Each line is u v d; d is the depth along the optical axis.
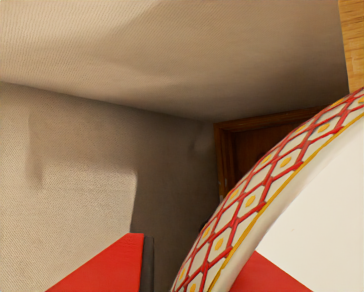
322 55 0.927
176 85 1.051
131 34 0.785
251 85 1.083
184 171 1.292
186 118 1.329
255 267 0.126
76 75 0.954
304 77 1.051
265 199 0.120
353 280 0.184
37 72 0.925
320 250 0.182
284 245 0.179
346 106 0.129
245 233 0.117
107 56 0.869
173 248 1.222
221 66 0.953
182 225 1.257
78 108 1.080
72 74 0.947
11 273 0.914
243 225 0.120
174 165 1.269
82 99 1.092
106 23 0.741
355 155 0.175
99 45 0.820
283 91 1.143
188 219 1.276
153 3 0.688
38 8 0.683
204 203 1.330
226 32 0.799
